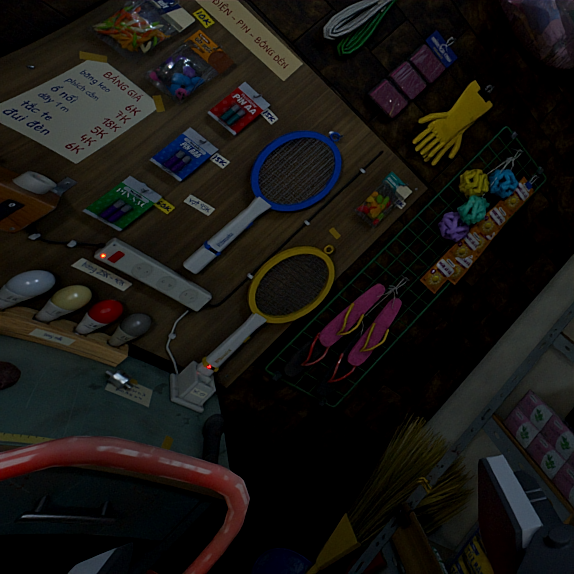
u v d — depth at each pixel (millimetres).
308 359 1687
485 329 2156
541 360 2040
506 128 1947
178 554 1723
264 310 1579
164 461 335
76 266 1348
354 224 1702
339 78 1579
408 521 1428
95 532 1206
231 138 1447
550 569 111
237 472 1743
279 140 1470
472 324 2112
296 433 1819
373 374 1923
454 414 2082
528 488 148
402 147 1744
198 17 1336
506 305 2183
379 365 1926
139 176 1360
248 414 1710
